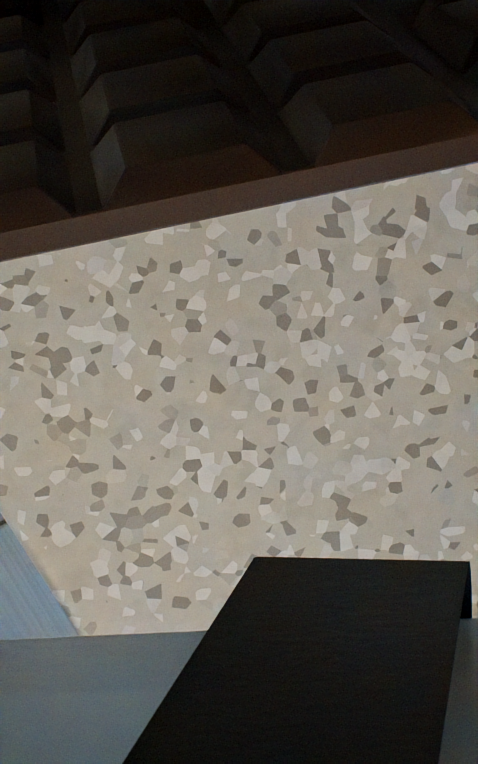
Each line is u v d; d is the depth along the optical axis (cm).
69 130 20.7
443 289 31.0
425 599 5.6
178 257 30.3
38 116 20.6
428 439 31.7
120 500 31.5
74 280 30.2
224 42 23.5
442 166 17.8
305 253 30.5
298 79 20.1
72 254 30.1
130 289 30.4
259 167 17.7
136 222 17.7
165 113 19.4
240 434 31.3
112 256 30.2
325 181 17.7
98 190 18.2
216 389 31.1
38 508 31.3
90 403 30.9
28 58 23.5
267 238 30.4
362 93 18.7
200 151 17.8
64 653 5.7
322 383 31.2
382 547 32.2
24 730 5.2
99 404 30.9
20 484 31.2
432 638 5.1
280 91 20.1
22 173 18.2
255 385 31.1
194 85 20.3
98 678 5.4
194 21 25.0
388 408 31.5
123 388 30.9
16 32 25.0
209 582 32.1
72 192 18.3
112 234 17.7
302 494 31.8
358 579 5.8
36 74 22.9
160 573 31.9
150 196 17.6
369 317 31.0
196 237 30.2
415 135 17.8
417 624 5.3
